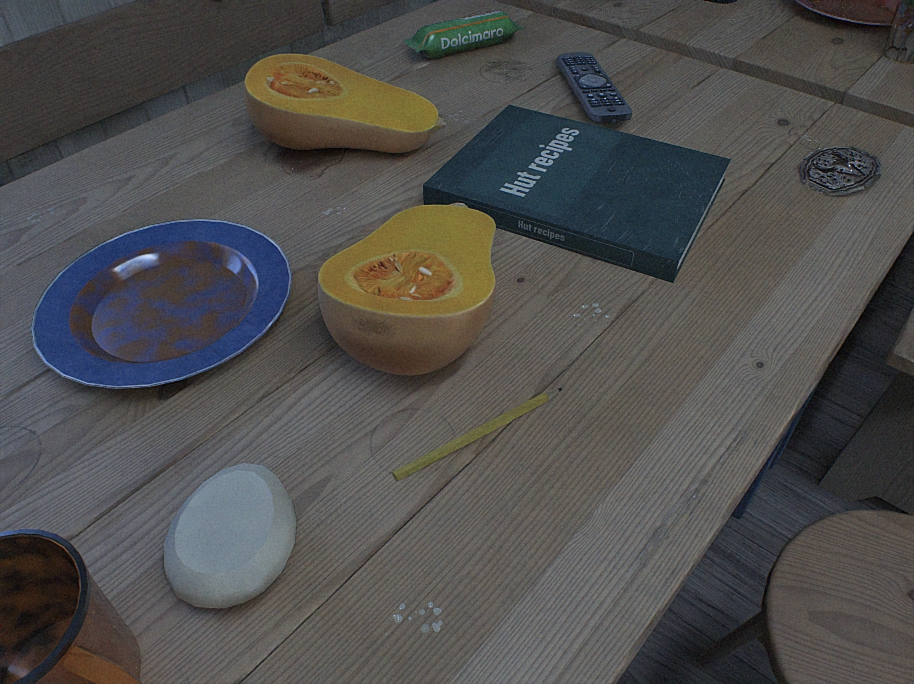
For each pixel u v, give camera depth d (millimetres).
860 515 769
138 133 808
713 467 470
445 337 470
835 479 1289
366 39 994
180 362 521
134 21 1135
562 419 501
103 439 492
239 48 1309
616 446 484
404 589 412
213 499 407
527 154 714
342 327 481
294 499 456
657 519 443
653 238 612
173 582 378
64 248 652
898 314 1663
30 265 635
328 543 433
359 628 395
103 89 1149
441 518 445
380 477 468
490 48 966
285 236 660
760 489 1321
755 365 536
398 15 1605
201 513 401
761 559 1219
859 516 768
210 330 564
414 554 428
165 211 693
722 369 534
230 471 423
